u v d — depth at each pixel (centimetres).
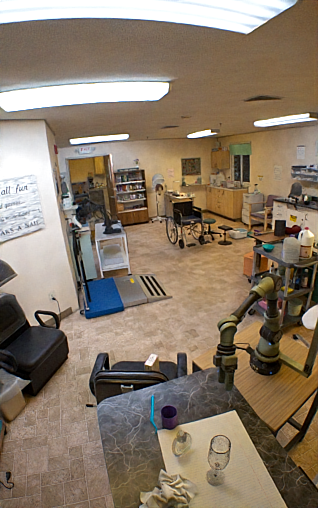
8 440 153.6
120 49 105.7
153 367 147.8
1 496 114.3
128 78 151.9
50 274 286.1
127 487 60.5
